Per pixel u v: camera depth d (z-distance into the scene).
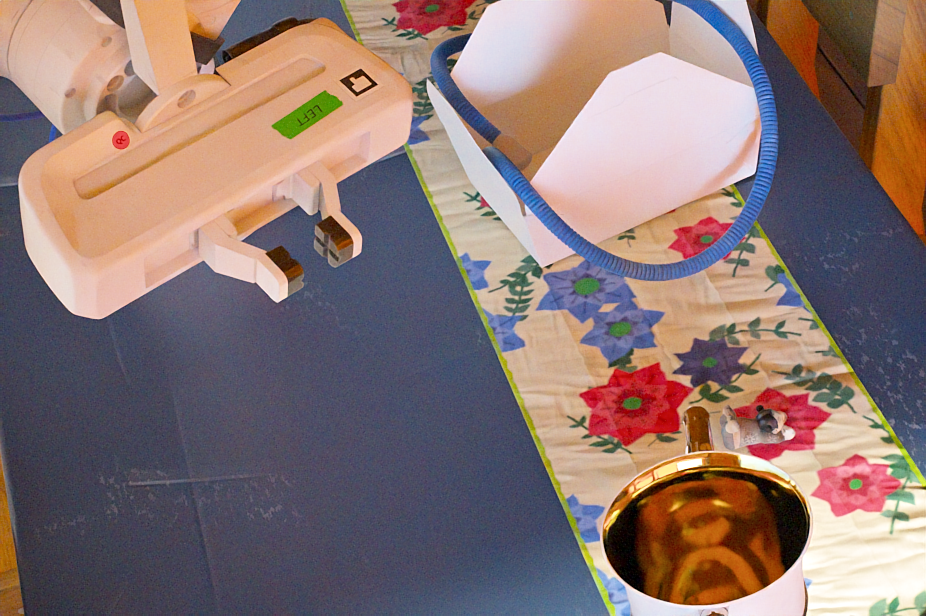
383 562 1.552
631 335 1.685
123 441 1.700
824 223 1.743
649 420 1.611
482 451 1.619
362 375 1.708
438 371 1.695
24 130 2.057
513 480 1.590
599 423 1.618
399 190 1.881
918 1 2.064
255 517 1.610
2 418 1.744
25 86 1.082
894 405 1.577
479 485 1.593
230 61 1.078
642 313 1.701
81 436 1.712
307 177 1.046
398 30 2.071
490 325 1.724
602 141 1.697
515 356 1.691
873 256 1.701
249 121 1.054
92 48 1.048
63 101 1.059
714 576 1.382
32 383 1.770
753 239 1.745
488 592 1.512
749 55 1.737
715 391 1.621
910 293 1.660
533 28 1.825
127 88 1.084
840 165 1.792
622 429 1.608
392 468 1.623
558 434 1.617
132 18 1.021
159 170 1.031
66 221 1.004
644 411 1.619
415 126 1.947
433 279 1.782
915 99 2.133
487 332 1.718
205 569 1.579
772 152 1.713
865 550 1.477
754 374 1.627
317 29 1.096
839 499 1.517
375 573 1.546
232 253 1.017
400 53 2.041
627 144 1.712
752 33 1.749
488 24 1.807
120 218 1.011
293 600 1.540
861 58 2.073
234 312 1.796
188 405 1.719
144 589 1.574
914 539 1.477
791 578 1.270
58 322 1.827
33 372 1.781
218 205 1.022
